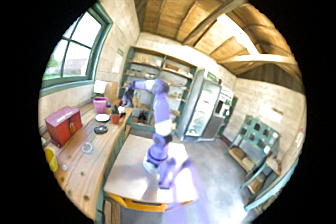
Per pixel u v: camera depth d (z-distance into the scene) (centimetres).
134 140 56.8
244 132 187.1
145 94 205.2
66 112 21.9
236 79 249.2
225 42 134.1
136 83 41.4
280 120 89.4
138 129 204.5
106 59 73.1
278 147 79.6
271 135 86.0
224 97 199.7
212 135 242.9
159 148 35.0
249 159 142.9
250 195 60.2
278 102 97.9
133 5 42.9
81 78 46.3
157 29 138.8
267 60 64.3
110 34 52.2
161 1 60.7
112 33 54.6
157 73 192.4
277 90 98.8
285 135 67.7
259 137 113.6
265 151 89.5
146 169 38.1
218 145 237.0
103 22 31.6
